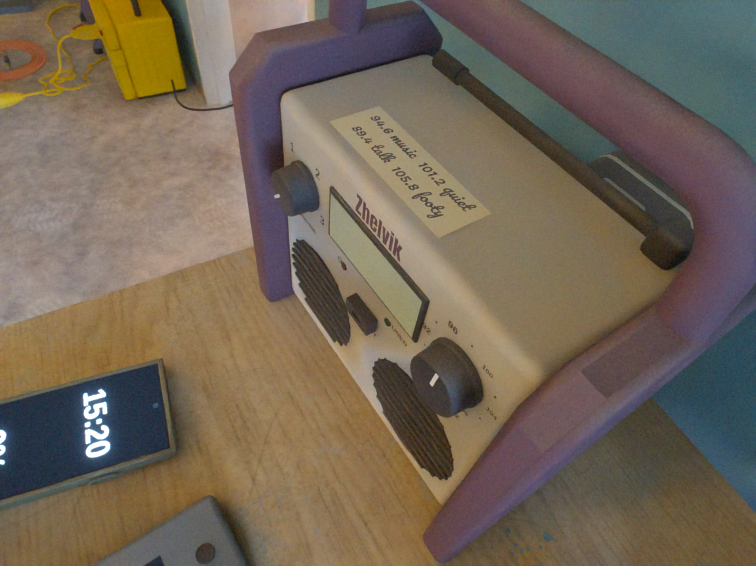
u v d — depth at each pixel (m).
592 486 0.390
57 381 0.398
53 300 1.353
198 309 0.450
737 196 0.156
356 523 0.358
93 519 0.343
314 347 0.439
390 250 0.258
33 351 0.411
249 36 1.848
